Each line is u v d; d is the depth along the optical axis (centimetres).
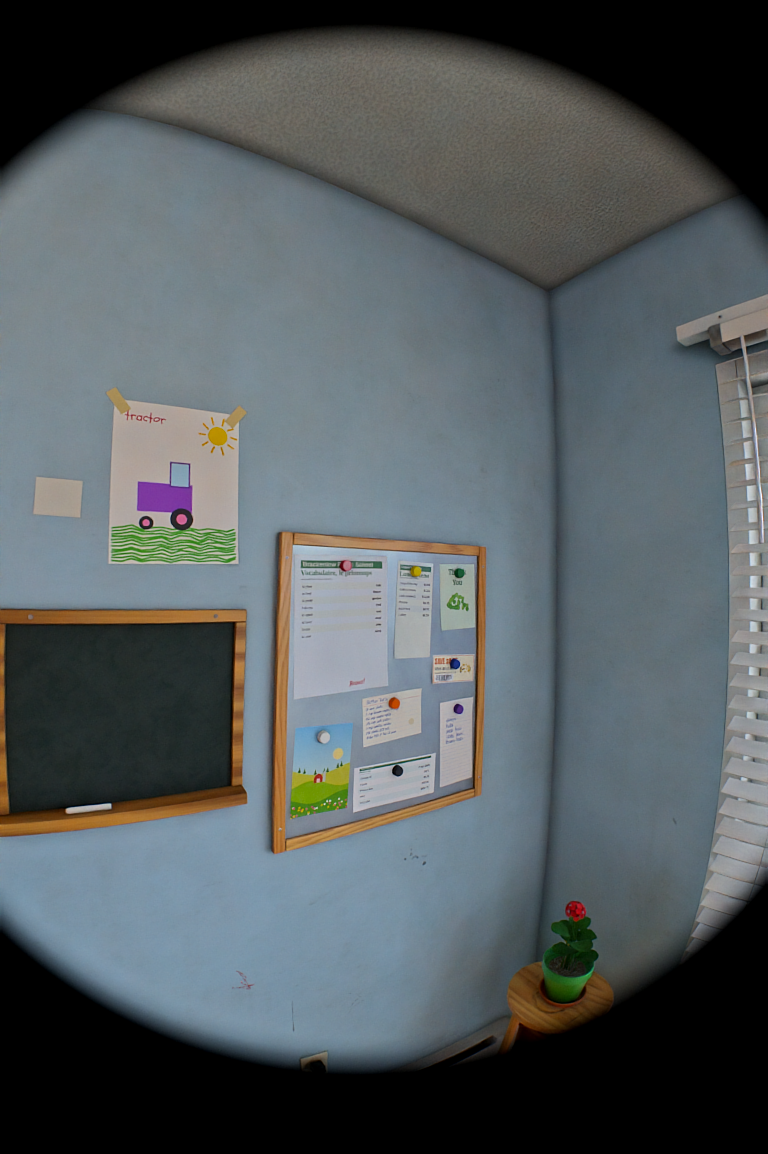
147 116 75.4
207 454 81.3
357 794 92.5
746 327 80.0
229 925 78.6
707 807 88.7
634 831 102.6
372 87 72.0
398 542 99.6
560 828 121.0
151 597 75.7
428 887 102.1
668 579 101.7
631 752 106.0
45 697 66.3
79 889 66.5
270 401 87.9
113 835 70.2
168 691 75.8
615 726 110.4
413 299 107.1
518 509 122.0
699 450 96.4
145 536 75.6
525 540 122.9
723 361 91.4
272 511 87.1
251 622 84.2
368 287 100.6
